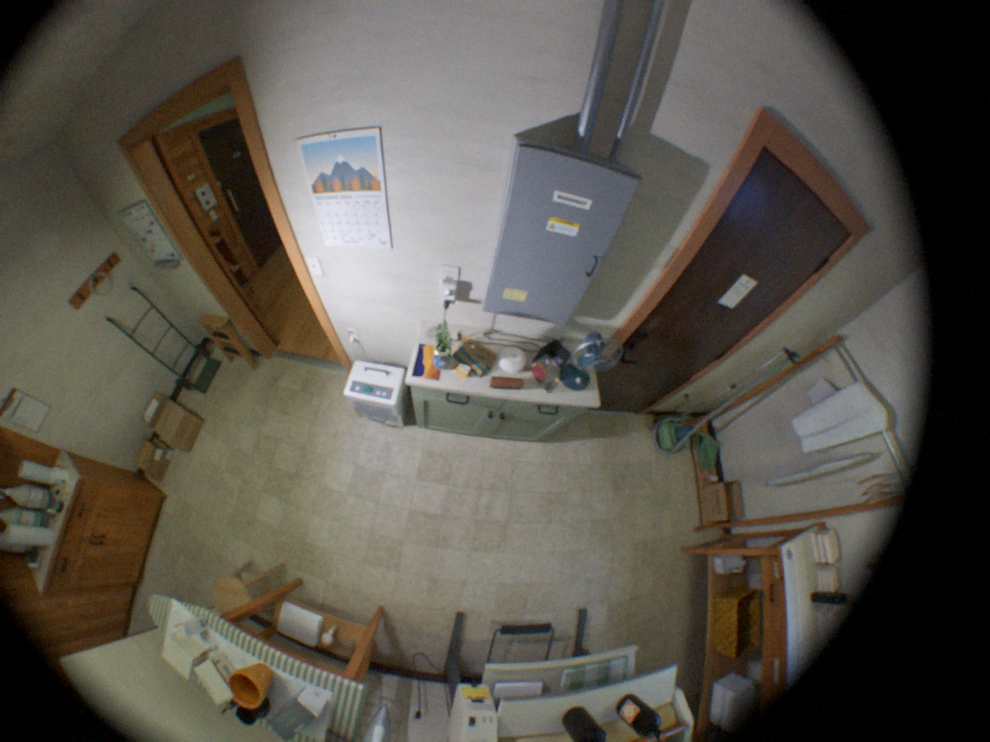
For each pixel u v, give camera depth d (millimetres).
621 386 1460
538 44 316
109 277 1001
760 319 662
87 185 599
